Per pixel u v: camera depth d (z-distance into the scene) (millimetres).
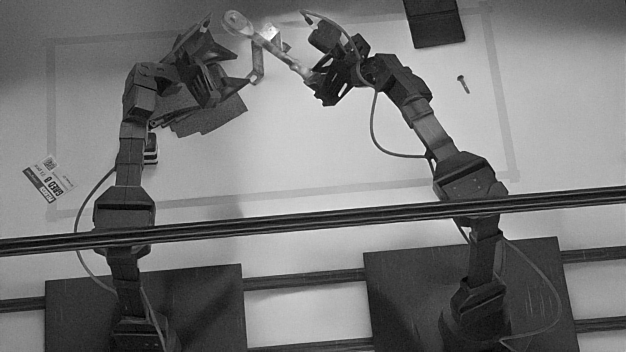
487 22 3549
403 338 3138
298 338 3172
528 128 3407
